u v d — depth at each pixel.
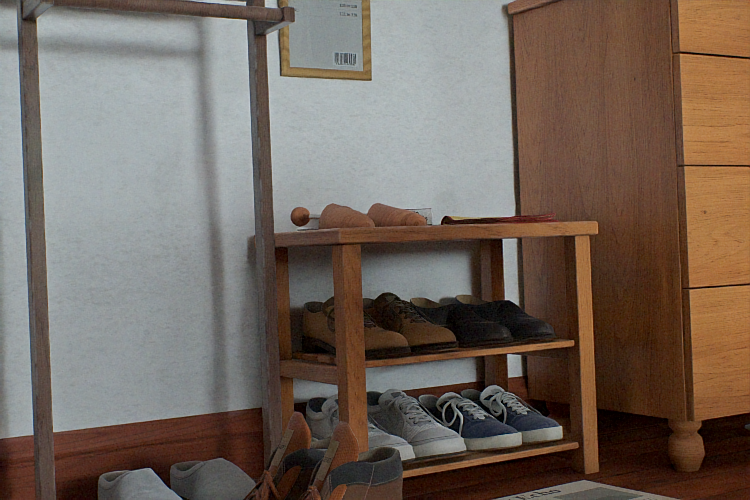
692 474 2.033
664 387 2.054
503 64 2.401
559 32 2.267
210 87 2.041
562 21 2.258
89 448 1.890
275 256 2.027
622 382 2.147
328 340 1.974
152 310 1.972
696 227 2.010
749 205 2.086
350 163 2.194
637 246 2.101
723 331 2.041
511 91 2.411
